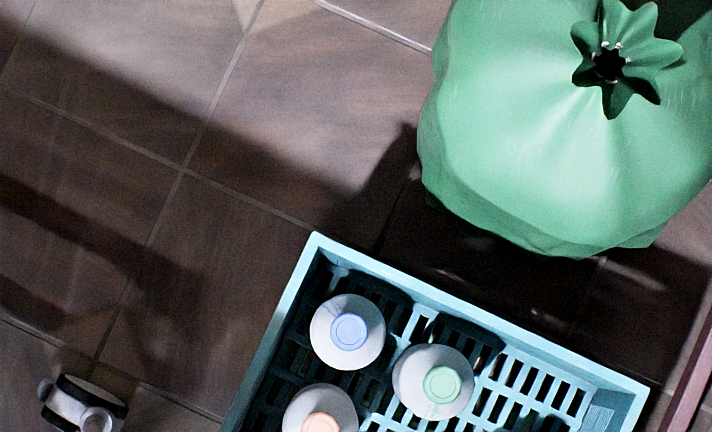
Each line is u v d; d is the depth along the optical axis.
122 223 1.953
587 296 1.963
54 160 1.957
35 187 1.953
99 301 1.944
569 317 1.958
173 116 1.965
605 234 1.537
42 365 1.935
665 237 1.969
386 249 1.958
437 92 1.581
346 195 1.963
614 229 1.535
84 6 1.974
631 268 1.965
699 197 1.975
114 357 1.939
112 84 1.967
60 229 1.950
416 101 1.975
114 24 1.973
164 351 1.941
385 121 1.972
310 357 1.945
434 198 1.861
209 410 1.936
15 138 1.958
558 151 1.500
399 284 1.518
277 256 1.954
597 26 1.389
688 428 1.950
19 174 1.954
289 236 1.957
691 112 1.516
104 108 1.964
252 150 1.964
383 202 1.964
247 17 1.978
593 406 1.713
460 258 1.960
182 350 1.942
